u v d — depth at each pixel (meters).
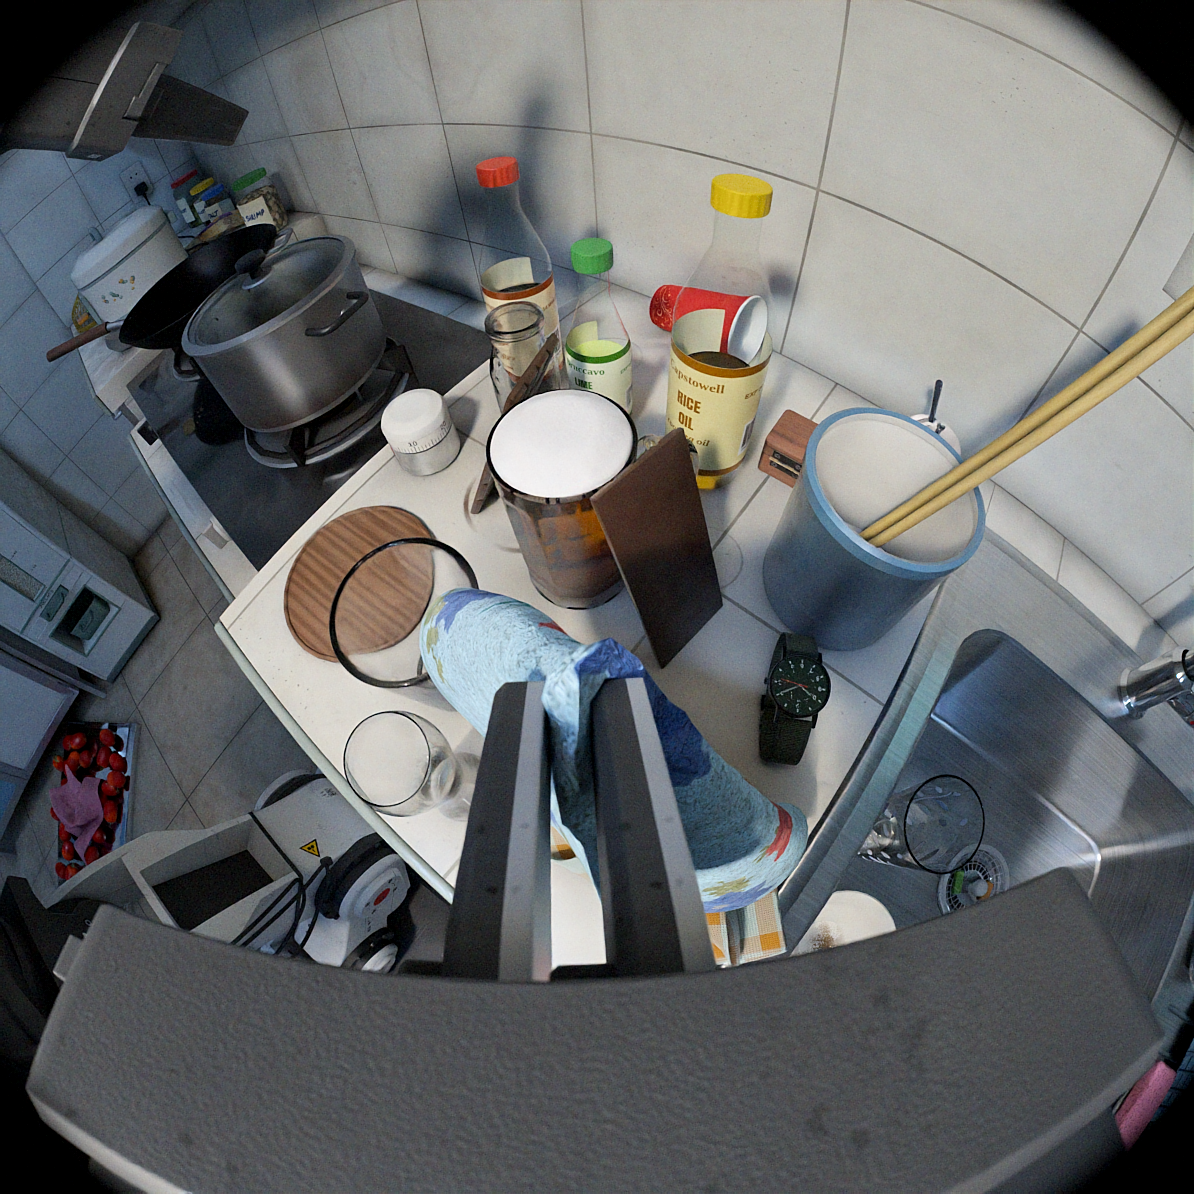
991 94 0.172
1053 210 0.210
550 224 0.558
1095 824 0.407
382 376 0.575
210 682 1.269
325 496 0.505
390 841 0.337
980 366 0.364
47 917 0.219
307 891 0.478
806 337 0.479
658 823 0.059
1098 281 0.222
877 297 0.388
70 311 0.835
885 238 0.336
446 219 0.650
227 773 1.158
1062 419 0.203
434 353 0.589
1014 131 0.184
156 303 0.612
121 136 0.082
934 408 0.380
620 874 0.053
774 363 0.513
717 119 0.331
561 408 0.282
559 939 0.306
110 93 0.061
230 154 0.771
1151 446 0.270
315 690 0.387
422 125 0.501
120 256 0.602
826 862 0.314
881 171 0.287
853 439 0.325
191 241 0.843
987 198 0.244
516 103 0.415
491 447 0.289
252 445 0.534
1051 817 0.445
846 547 0.273
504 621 0.140
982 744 0.485
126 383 0.687
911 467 0.325
